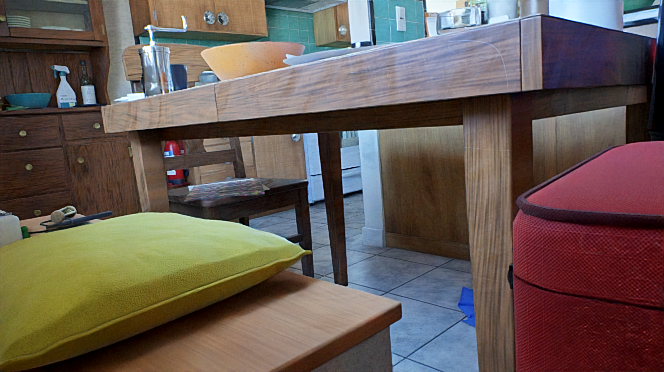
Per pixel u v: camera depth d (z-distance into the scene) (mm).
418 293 1745
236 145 1920
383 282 1889
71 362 451
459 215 2055
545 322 168
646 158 239
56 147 2565
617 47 620
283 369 412
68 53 2946
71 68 2962
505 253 567
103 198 2738
